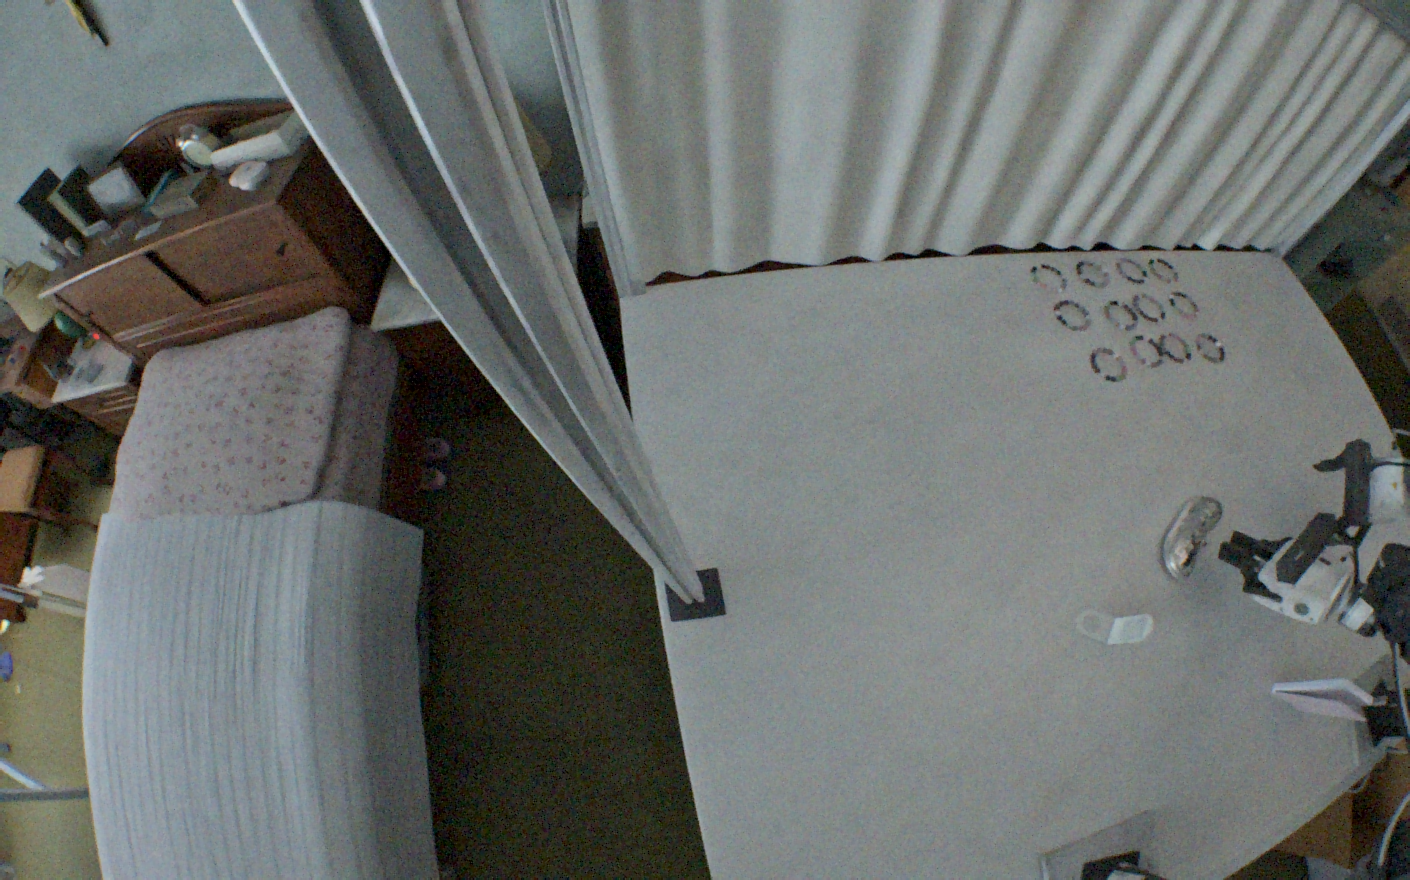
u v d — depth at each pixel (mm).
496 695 1325
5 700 1046
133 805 630
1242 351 755
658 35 453
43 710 1079
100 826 568
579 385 112
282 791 718
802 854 454
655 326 780
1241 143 606
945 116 594
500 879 1054
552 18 392
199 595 910
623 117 548
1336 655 489
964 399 715
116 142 828
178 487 967
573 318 98
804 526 638
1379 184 1172
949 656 557
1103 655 542
